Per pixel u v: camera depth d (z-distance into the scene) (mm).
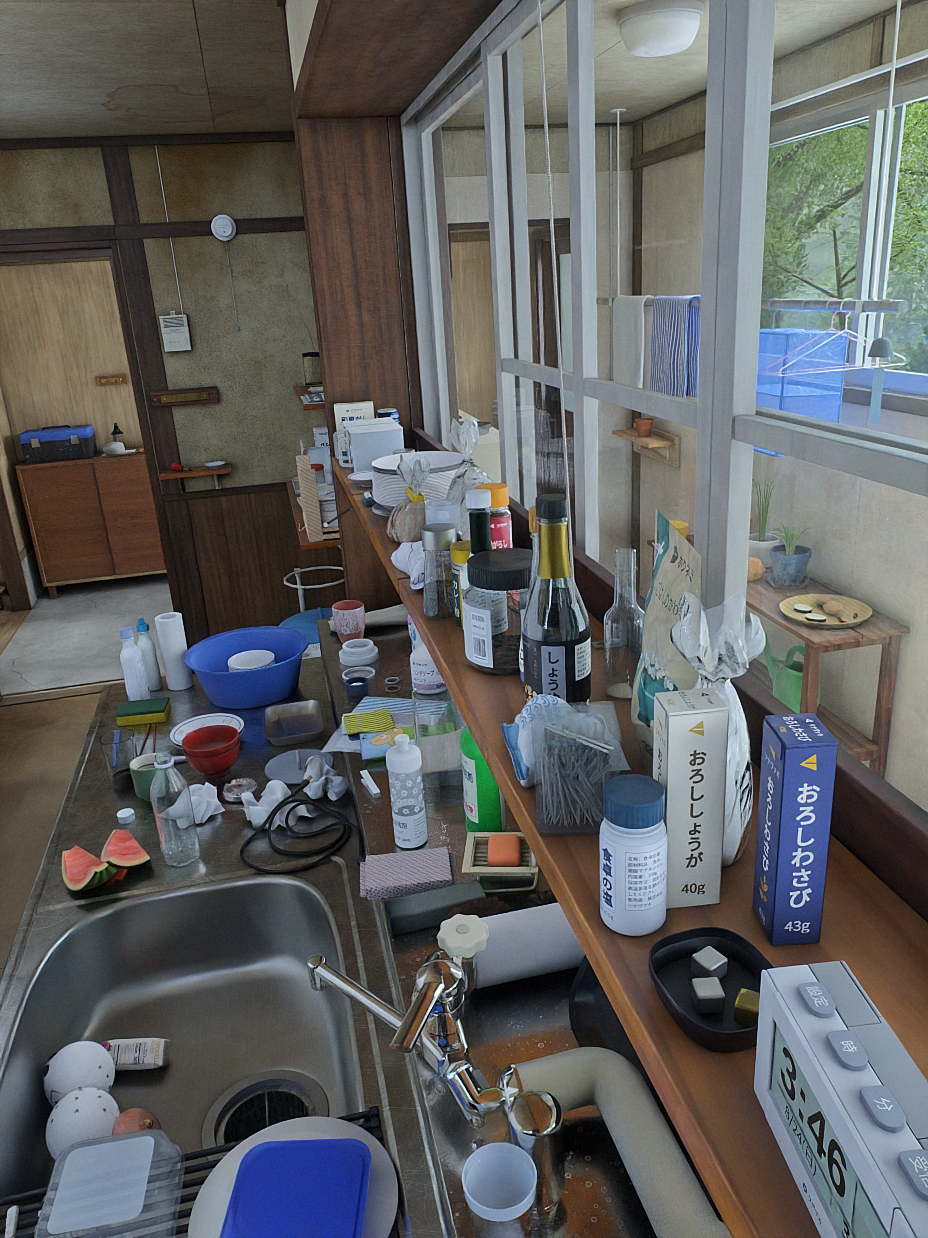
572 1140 980
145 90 3015
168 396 4181
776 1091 469
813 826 571
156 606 5823
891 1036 425
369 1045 1268
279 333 4224
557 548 860
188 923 1641
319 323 2339
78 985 1558
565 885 677
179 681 2434
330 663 2269
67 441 5835
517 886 1395
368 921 1510
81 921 1563
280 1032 1545
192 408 4244
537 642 879
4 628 5579
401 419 2466
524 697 982
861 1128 381
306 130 2188
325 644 2392
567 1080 968
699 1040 525
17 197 3814
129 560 6113
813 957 591
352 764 1781
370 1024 1303
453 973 1030
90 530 6011
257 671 2239
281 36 2476
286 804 1795
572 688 891
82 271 5803
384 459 1787
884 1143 374
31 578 6016
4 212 3821
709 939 596
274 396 4310
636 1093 935
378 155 2241
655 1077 533
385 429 2140
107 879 1623
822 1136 415
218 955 1668
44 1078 1387
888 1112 384
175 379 4186
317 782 1842
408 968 1241
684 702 603
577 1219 898
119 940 1610
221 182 3968
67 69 2686
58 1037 1485
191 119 3553
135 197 3909
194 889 1630
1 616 5813
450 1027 1027
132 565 6129
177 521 4392
